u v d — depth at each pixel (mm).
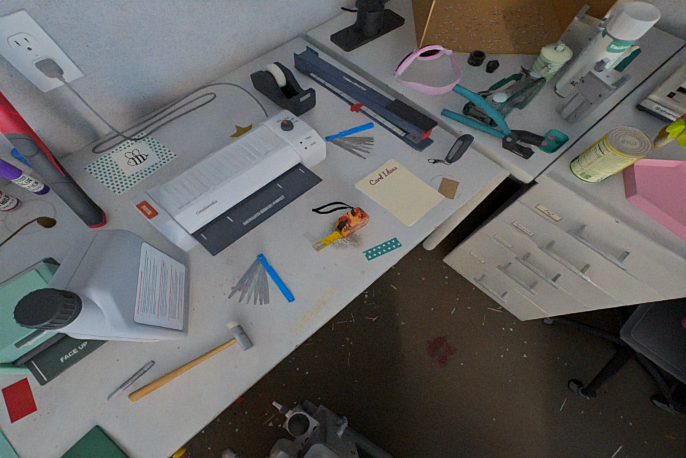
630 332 862
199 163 580
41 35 506
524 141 668
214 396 501
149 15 583
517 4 909
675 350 840
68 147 660
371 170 678
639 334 857
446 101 763
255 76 708
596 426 1170
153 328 425
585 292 889
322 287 575
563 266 874
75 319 315
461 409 1176
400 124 682
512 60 826
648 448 1151
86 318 324
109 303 348
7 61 507
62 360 488
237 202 579
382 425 1147
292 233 615
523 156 699
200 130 705
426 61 815
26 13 479
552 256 811
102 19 543
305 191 607
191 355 524
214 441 1113
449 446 1129
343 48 817
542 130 737
